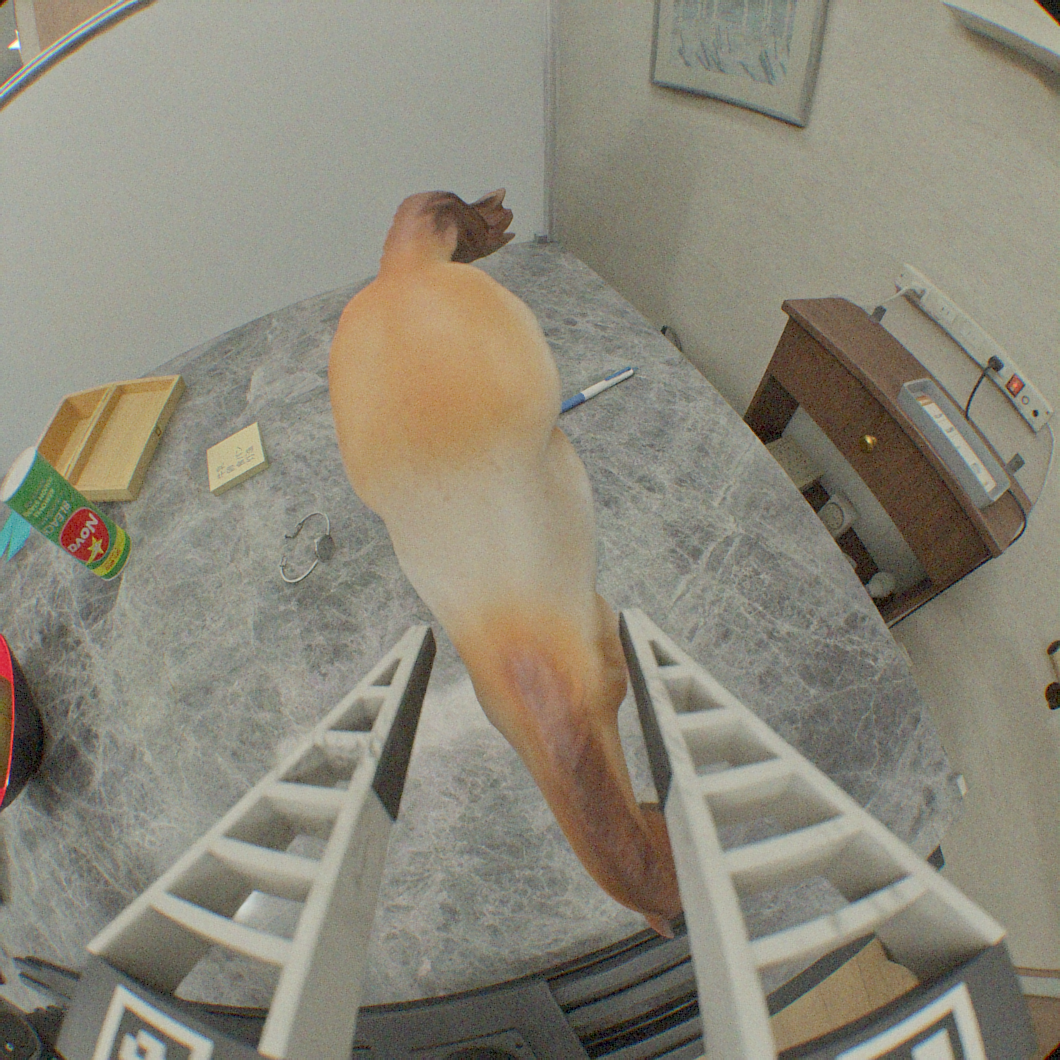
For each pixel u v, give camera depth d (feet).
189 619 1.152
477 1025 0.519
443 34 1.095
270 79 0.997
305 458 1.463
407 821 0.894
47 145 0.549
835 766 0.895
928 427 1.479
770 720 0.984
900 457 1.719
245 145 1.224
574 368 1.657
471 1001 0.556
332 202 1.690
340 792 0.193
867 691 0.990
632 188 3.717
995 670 1.700
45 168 0.636
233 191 1.389
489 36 1.158
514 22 1.109
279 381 1.705
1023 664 1.458
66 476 1.264
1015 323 1.093
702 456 1.424
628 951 0.653
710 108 2.237
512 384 0.246
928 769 0.832
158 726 0.970
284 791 0.191
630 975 0.590
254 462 1.415
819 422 2.213
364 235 1.923
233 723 0.997
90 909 0.581
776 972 0.611
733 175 2.507
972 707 1.902
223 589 1.206
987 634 1.771
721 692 0.235
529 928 0.754
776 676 1.042
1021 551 1.448
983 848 1.543
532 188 2.013
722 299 3.398
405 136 1.531
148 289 1.534
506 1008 0.546
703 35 1.691
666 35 1.953
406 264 0.258
